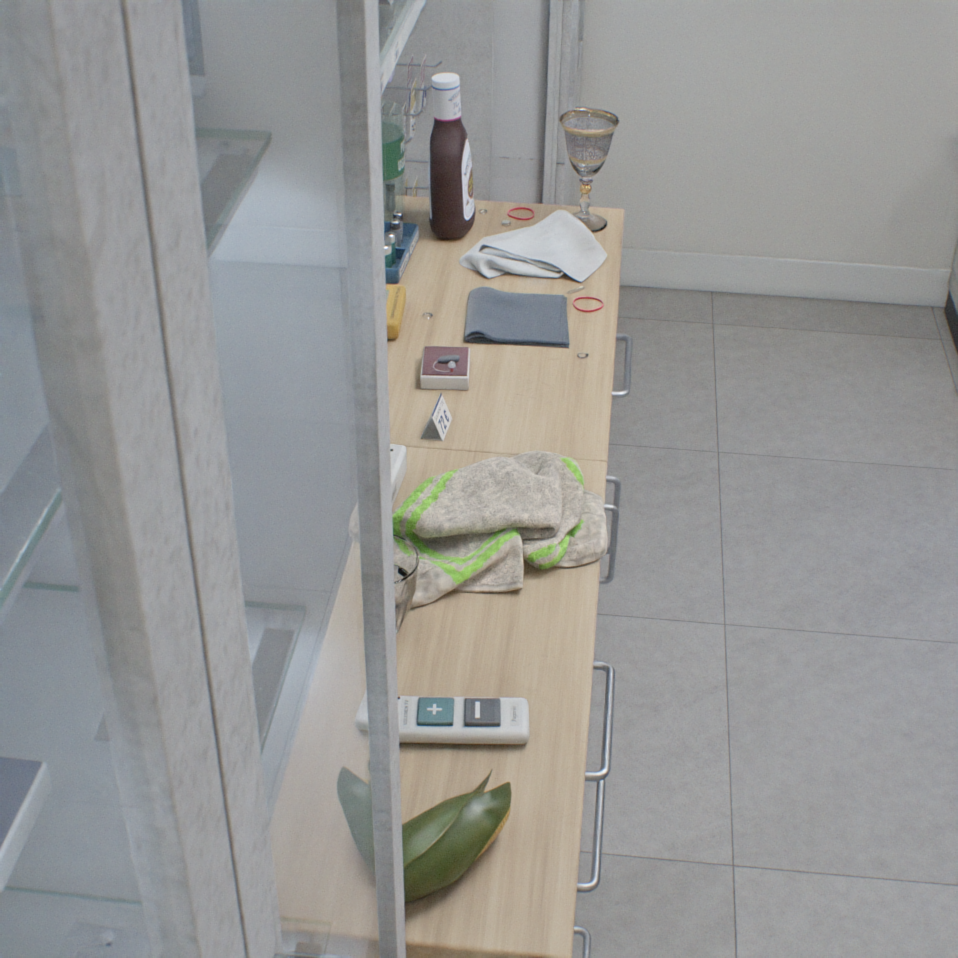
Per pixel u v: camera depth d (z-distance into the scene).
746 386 3.576
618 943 2.246
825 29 3.537
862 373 3.634
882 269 3.876
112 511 0.385
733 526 3.115
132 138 0.366
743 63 3.609
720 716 2.651
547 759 1.339
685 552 3.041
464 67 2.881
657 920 2.282
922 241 3.829
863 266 3.877
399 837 1.035
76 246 0.340
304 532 0.656
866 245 3.854
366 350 0.776
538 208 2.295
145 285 0.386
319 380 0.665
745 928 2.271
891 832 2.432
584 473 1.709
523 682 1.422
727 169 3.776
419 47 2.867
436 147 2.123
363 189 0.722
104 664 0.419
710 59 3.613
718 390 3.560
